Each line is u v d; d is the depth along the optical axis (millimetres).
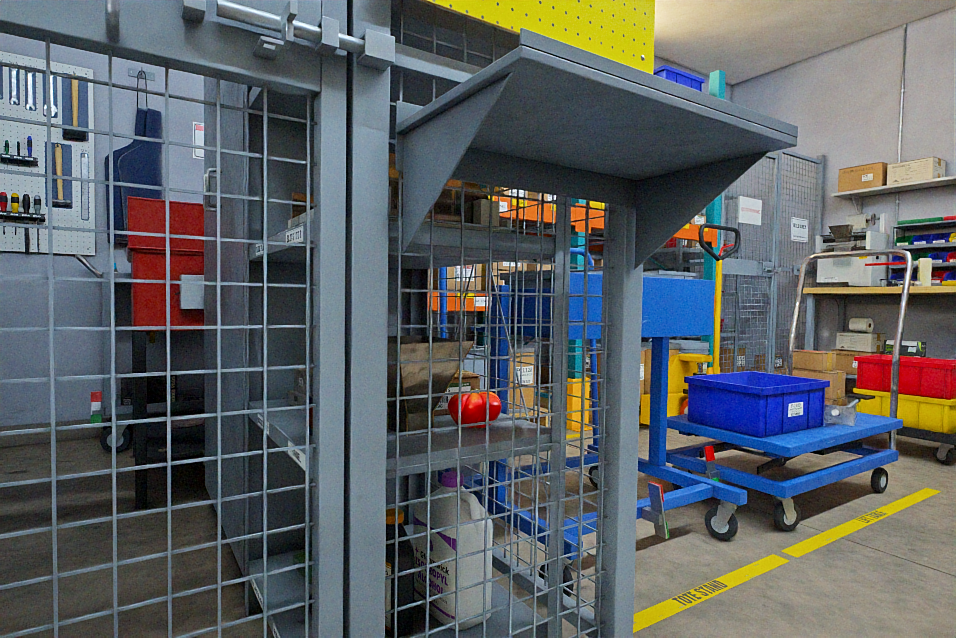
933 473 2469
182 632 1209
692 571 1524
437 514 1065
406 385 937
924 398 2673
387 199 710
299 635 1010
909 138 4431
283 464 1346
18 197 2616
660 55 5065
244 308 1285
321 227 666
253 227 1270
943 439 2574
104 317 2499
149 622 1245
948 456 2593
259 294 1283
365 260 698
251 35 614
